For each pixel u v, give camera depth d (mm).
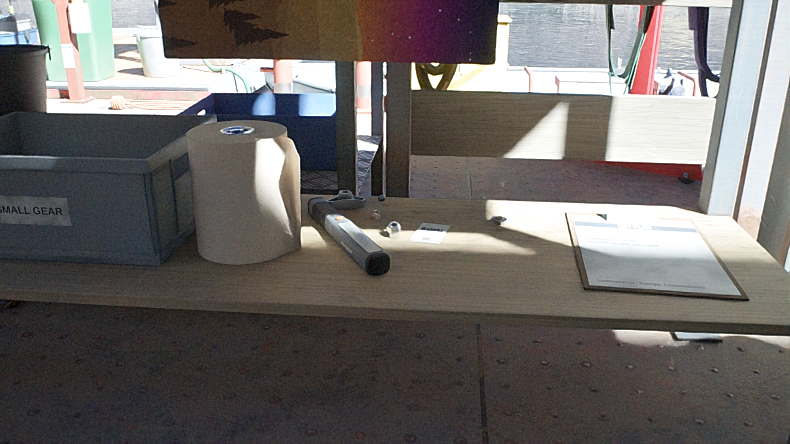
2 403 1115
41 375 1194
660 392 1162
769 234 1508
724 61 1182
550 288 964
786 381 1192
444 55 660
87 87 4015
